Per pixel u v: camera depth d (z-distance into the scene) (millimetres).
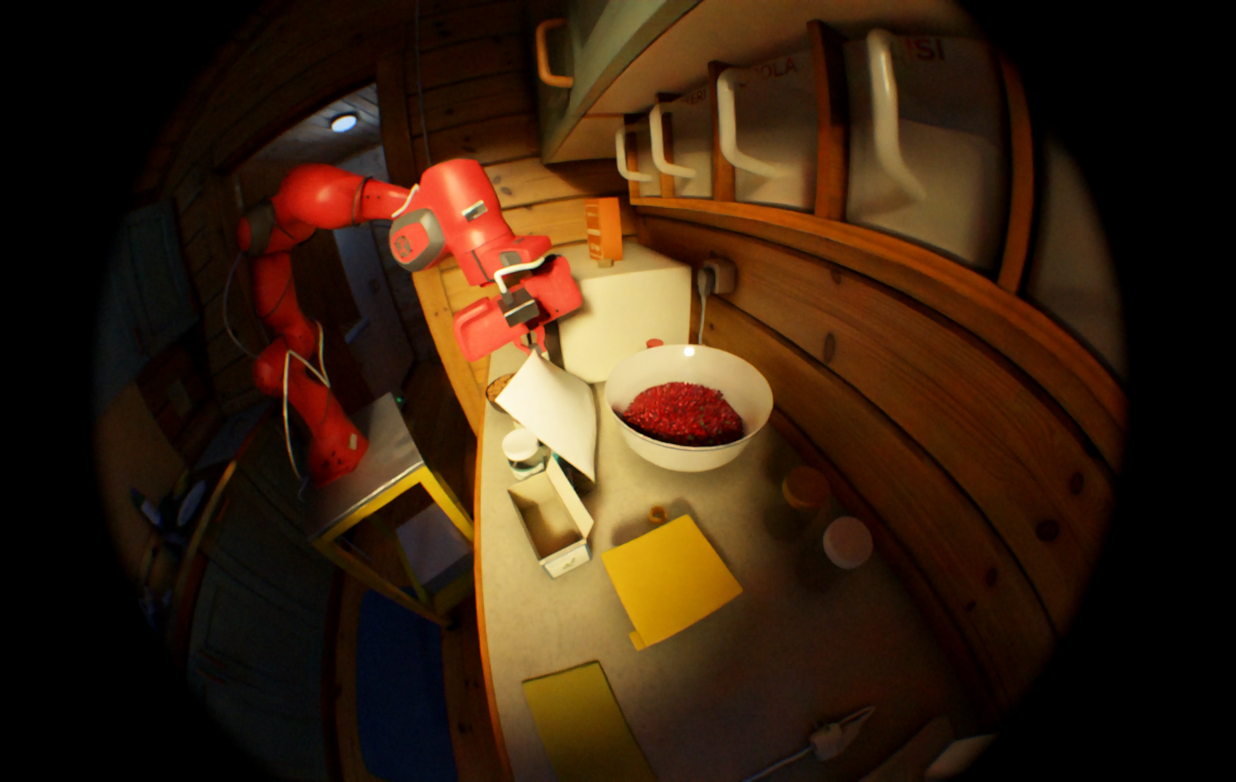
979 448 163
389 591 645
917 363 245
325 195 271
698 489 466
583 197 922
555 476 414
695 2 71
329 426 566
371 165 1692
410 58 441
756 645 257
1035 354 84
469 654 844
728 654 256
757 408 491
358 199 324
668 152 288
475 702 675
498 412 672
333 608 860
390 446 686
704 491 461
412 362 2733
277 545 661
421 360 2914
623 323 643
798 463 477
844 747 93
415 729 510
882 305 279
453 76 541
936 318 208
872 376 320
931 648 148
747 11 69
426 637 872
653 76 194
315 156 1160
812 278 388
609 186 913
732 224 534
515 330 430
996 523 125
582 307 598
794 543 360
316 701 373
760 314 539
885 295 271
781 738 148
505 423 639
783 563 340
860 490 360
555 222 942
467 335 400
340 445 586
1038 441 82
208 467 489
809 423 467
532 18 385
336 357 1278
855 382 353
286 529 750
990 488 142
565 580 362
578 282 566
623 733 190
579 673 255
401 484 613
